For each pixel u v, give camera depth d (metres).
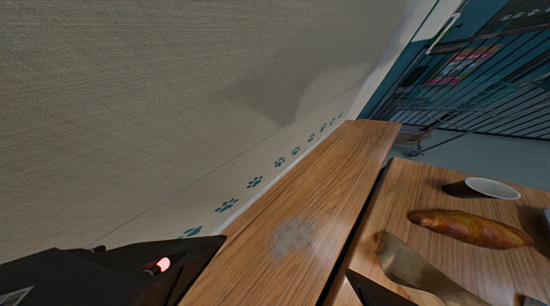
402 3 0.239
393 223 0.231
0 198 0.053
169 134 0.085
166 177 0.104
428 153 1.104
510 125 1.213
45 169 0.057
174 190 0.119
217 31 0.070
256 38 0.088
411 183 0.288
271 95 0.134
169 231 0.150
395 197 0.268
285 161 0.321
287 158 0.317
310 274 0.197
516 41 1.788
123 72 0.056
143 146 0.079
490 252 0.182
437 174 0.295
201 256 0.052
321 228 0.247
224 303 0.188
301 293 0.183
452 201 0.244
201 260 0.053
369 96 0.473
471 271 0.171
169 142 0.089
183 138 0.094
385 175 0.320
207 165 0.130
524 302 0.145
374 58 0.333
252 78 0.105
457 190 0.238
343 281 0.184
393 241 0.192
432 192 0.264
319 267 0.202
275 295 0.186
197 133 0.100
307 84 0.173
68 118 0.053
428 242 0.202
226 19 0.070
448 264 0.180
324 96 0.244
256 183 0.265
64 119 0.053
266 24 0.087
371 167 0.348
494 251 0.182
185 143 0.098
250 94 0.114
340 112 0.437
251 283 0.200
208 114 0.097
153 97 0.068
